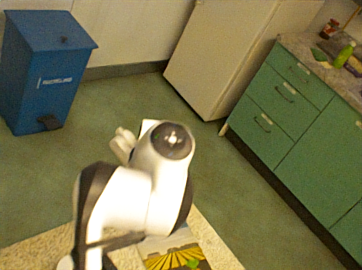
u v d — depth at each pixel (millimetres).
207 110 3067
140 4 2745
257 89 2782
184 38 3096
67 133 2509
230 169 2892
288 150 2700
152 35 3049
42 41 2005
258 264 2376
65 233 1181
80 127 2591
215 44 2901
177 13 3047
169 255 1264
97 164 644
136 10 2762
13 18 2045
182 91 3211
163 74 3327
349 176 2443
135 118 2872
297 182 2697
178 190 644
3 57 2209
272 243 2542
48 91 2212
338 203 2523
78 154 2423
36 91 2156
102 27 2681
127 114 2868
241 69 2867
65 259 1074
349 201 2471
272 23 2669
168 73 3283
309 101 2543
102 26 2675
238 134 2965
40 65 2040
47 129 2446
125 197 625
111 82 3059
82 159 2408
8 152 2232
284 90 2641
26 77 2062
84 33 2209
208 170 2790
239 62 2788
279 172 2780
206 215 2487
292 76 2583
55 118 2340
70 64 2163
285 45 2556
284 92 2643
